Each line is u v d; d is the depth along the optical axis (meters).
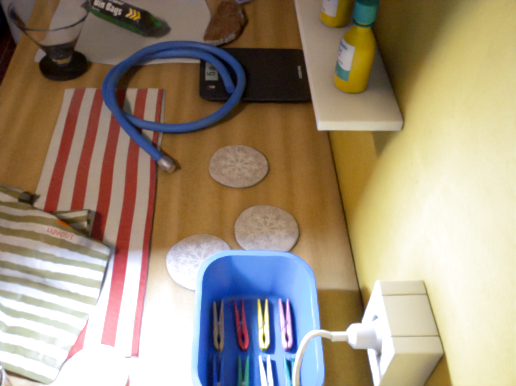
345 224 0.907
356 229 0.851
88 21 1.262
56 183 0.930
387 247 0.698
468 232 0.474
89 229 0.870
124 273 0.819
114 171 0.955
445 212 0.522
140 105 1.074
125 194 0.922
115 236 0.864
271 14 1.322
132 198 0.916
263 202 0.929
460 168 0.490
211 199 0.928
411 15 0.611
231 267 0.760
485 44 0.444
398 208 0.656
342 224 0.906
